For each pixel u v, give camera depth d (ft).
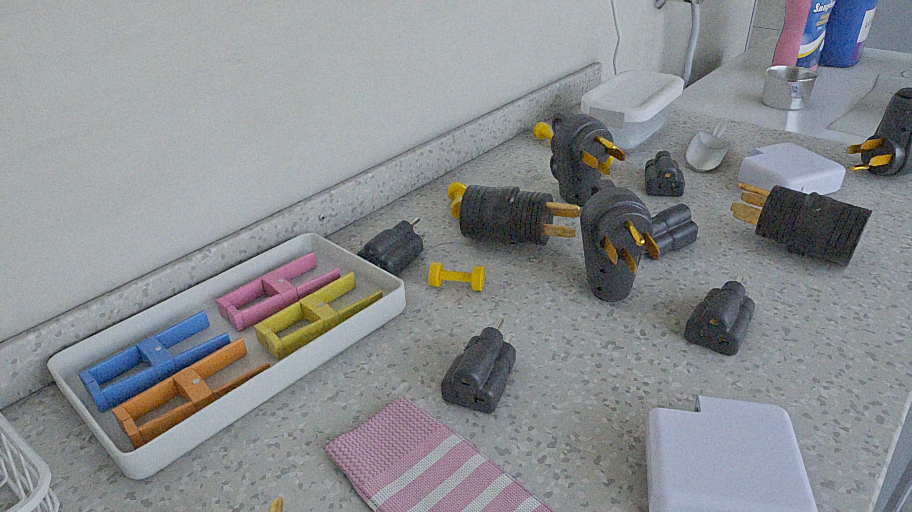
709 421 1.344
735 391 1.567
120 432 1.524
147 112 1.690
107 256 1.738
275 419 1.552
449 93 2.602
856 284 1.916
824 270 1.984
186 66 1.730
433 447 1.439
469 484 1.352
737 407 1.374
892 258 2.024
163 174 1.782
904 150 2.381
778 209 1.999
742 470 1.237
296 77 2.011
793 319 1.790
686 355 1.683
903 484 3.465
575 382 1.616
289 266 2.012
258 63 1.893
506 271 2.053
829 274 1.965
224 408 1.497
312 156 2.166
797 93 3.151
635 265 1.693
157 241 1.835
